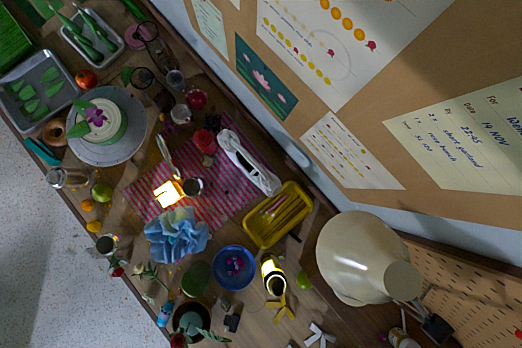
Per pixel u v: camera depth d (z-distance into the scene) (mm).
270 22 303
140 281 780
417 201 317
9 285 1596
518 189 185
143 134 777
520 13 119
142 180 818
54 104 861
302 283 726
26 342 1549
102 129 737
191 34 709
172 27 821
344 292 305
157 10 830
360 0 182
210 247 792
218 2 387
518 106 147
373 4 176
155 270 784
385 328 631
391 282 242
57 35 897
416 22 161
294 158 742
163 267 785
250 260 771
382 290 249
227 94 811
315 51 270
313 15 234
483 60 145
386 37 186
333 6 207
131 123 782
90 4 913
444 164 231
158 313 767
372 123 279
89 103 746
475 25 136
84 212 811
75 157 836
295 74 346
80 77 809
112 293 1584
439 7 144
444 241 353
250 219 799
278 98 466
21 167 1700
